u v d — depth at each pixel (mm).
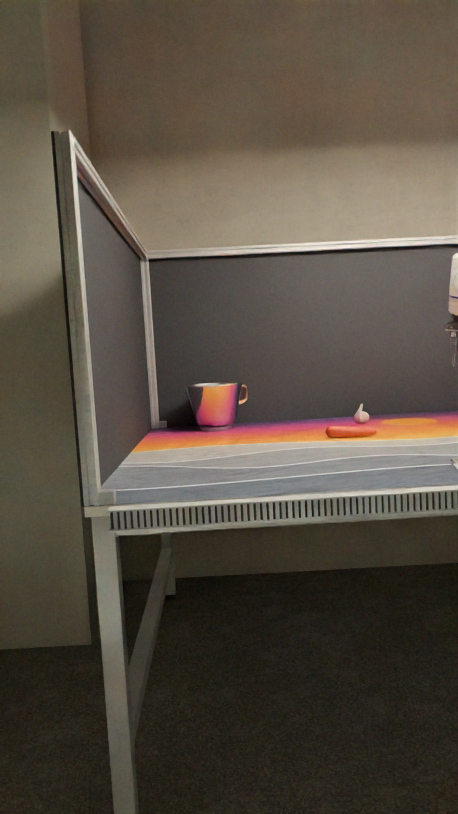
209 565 2714
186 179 2559
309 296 2440
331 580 2599
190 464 1576
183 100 2530
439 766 1416
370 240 2397
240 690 1785
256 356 2456
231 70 2519
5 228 1991
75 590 2104
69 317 1142
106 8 2496
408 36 2508
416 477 1272
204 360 2451
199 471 1473
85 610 2111
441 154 2552
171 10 2497
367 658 1928
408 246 2432
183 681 1853
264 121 2538
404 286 2447
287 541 2705
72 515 2080
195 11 2497
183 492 1252
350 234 2582
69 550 2091
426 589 2446
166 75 2520
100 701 1769
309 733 1566
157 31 2504
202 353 2448
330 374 2471
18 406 2045
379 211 2573
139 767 1472
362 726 1583
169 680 1863
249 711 1678
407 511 1169
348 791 1353
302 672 1866
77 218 1131
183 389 2459
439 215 2575
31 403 2044
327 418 2468
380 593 2432
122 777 1239
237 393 2243
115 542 1195
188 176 2558
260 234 2581
